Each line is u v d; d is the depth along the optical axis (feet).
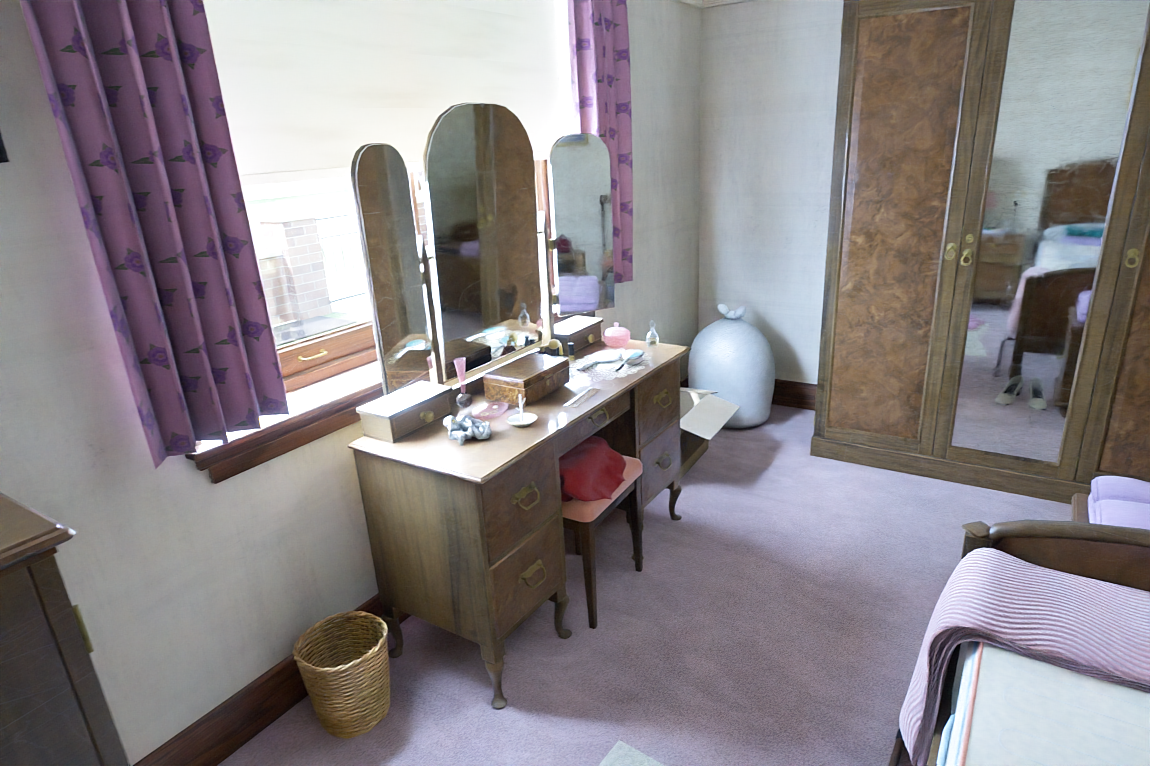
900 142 9.174
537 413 6.910
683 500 10.072
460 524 6.024
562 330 8.705
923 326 9.730
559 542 7.007
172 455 5.177
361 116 6.781
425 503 6.194
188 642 5.790
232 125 5.741
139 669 5.480
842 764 5.799
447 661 7.190
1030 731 3.685
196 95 4.960
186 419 5.082
